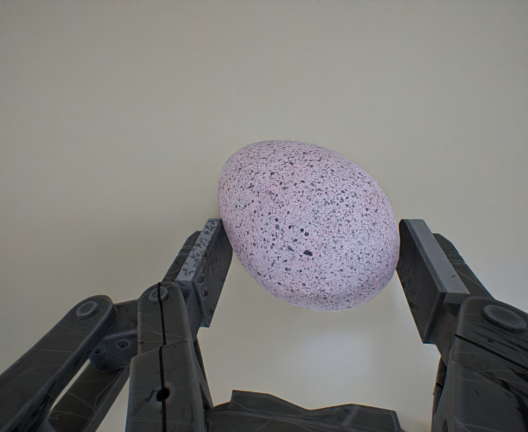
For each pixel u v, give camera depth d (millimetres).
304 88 268
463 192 245
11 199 280
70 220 272
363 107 261
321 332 241
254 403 56
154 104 280
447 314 72
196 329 89
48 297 265
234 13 284
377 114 260
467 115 253
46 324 262
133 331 76
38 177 280
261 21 281
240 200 96
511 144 247
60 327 74
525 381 56
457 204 244
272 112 268
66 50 294
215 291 102
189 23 287
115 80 286
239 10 284
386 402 230
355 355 236
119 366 82
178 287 81
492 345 60
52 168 280
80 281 264
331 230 82
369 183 92
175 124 275
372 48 268
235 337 246
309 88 268
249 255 96
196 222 262
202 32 285
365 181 92
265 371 241
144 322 72
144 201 268
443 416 55
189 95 278
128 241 265
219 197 111
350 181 88
